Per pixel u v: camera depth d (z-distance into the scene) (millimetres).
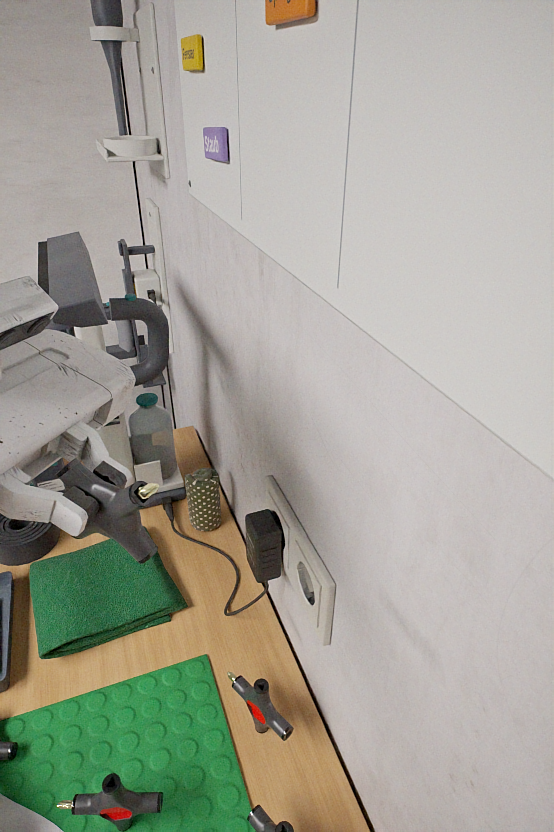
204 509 709
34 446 287
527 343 172
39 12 905
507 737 248
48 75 953
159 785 469
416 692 328
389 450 303
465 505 245
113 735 505
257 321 494
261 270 456
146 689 543
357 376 323
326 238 294
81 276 563
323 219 294
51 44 932
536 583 211
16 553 672
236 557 697
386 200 233
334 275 294
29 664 569
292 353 423
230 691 545
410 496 290
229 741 501
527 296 169
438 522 269
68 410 315
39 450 312
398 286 236
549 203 155
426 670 310
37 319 291
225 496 817
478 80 171
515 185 165
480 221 182
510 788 253
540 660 217
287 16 274
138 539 299
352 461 353
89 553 675
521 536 214
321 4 253
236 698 539
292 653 583
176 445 908
